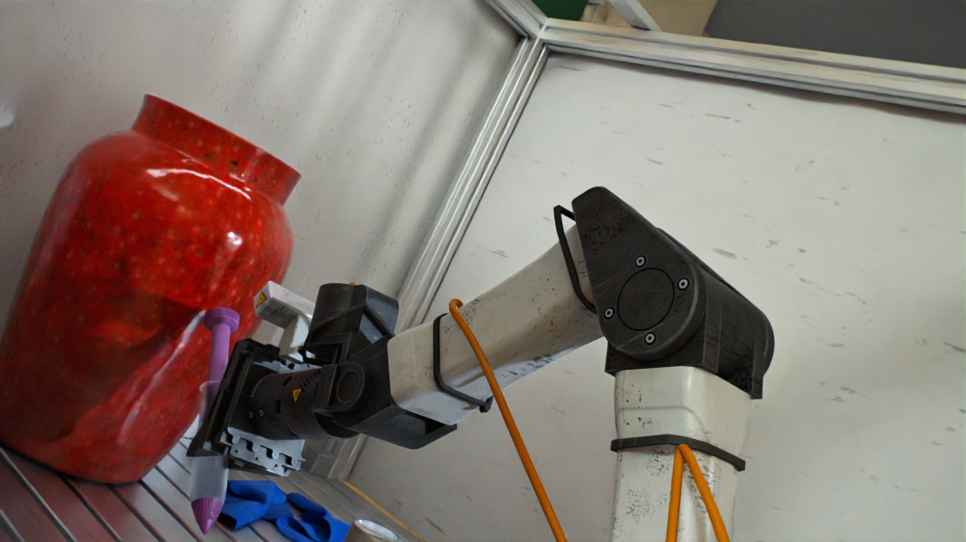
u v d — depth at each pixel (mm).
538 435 1323
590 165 1437
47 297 915
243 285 965
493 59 1535
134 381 928
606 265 517
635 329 486
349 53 1333
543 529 1276
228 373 781
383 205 1453
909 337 1062
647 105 1409
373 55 1363
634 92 1434
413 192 1503
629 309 494
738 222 1252
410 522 1410
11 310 957
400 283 1536
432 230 1527
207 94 1198
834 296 1138
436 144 1508
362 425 638
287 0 1234
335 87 1332
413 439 666
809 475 1077
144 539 876
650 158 1372
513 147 1546
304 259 1389
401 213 1499
